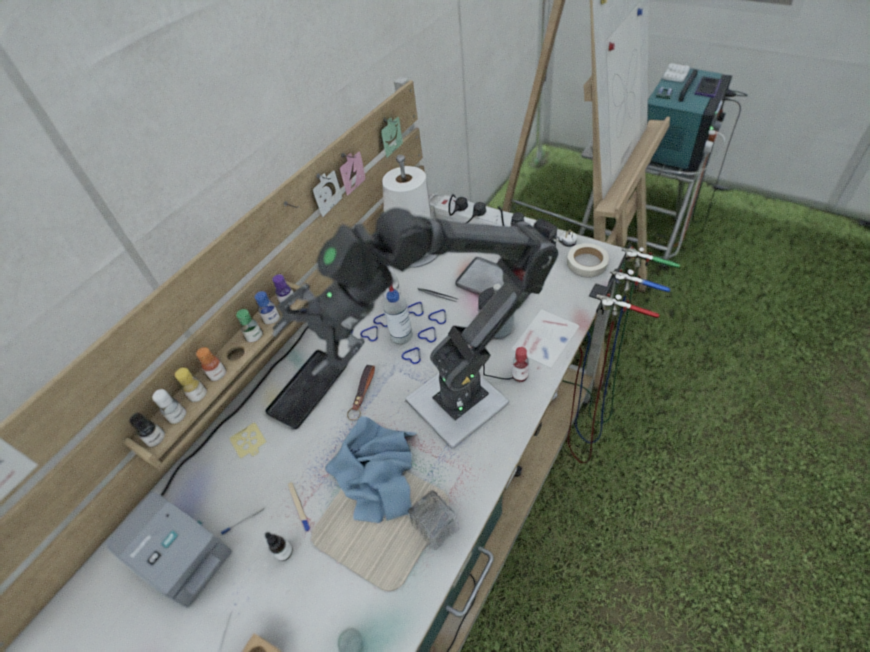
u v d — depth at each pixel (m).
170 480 1.104
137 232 1.103
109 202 1.029
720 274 2.376
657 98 1.966
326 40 1.377
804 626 1.462
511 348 1.256
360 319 0.823
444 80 1.942
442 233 0.796
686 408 1.955
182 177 1.152
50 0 0.826
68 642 0.916
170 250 1.189
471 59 2.059
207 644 0.897
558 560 1.653
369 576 0.946
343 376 1.249
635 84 1.568
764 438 1.846
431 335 1.305
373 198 1.445
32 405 0.819
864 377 1.959
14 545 0.866
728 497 1.725
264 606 0.931
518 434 1.108
